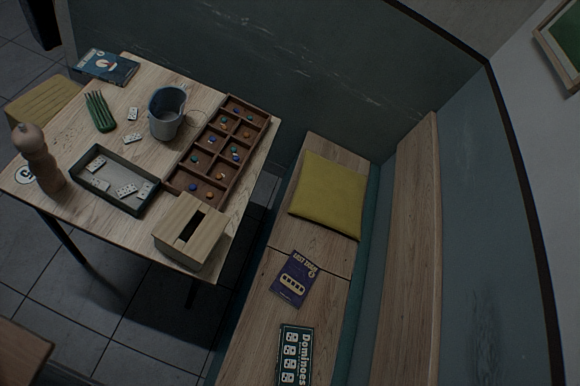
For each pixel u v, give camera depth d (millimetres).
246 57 1246
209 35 1208
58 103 1066
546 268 487
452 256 754
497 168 726
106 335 1111
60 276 1154
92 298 1161
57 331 1050
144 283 1268
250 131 947
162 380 1100
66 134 739
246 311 935
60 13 1296
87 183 663
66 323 1077
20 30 1704
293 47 1151
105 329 1121
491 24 859
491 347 521
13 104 995
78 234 1266
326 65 1171
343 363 947
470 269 673
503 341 503
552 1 717
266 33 1135
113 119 792
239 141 888
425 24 934
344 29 1036
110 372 1049
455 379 561
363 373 867
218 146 876
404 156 1226
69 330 1069
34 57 1641
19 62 1586
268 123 993
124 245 660
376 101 1230
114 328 1135
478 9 840
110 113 784
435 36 953
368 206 1336
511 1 787
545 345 423
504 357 484
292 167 1530
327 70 1187
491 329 542
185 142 858
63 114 765
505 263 584
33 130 514
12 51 1605
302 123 1445
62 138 730
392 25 973
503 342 502
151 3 1153
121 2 1180
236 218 793
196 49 1280
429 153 1040
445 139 1033
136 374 1079
